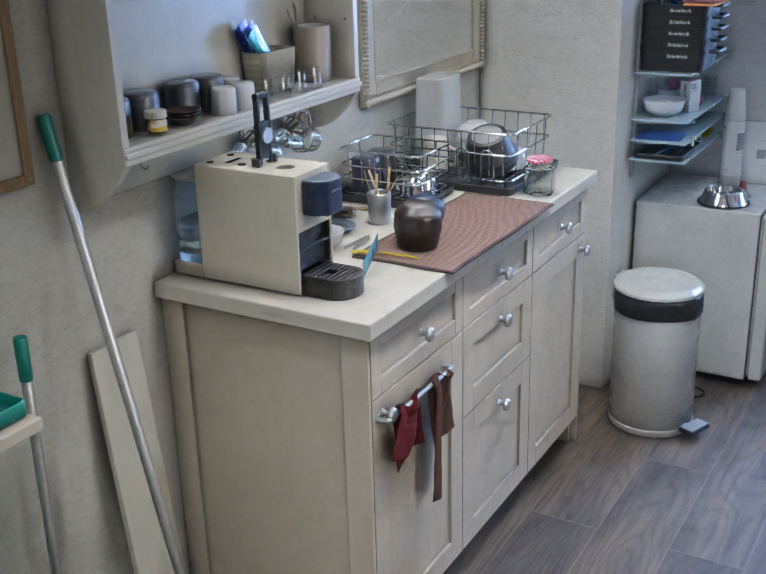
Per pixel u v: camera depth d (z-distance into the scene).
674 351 3.355
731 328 3.739
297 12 2.661
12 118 1.936
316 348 2.216
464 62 3.497
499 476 2.925
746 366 3.769
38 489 2.063
